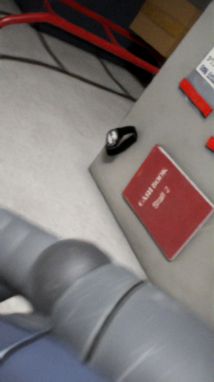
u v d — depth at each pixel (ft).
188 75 2.407
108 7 5.270
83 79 4.627
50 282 0.260
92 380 0.197
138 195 2.562
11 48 4.020
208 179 2.219
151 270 2.453
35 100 3.415
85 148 3.301
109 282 0.245
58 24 3.211
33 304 0.264
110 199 2.816
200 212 2.189
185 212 2.266
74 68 4.745
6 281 0.287
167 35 4.243
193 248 2.239
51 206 2.434
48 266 0.266
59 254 0.267
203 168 2.253
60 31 5.244
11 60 3.774
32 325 0.245
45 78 3.941
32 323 0.248
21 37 4.477
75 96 4.055
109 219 2.719
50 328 0.243
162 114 2.539
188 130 2.366
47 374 0.201
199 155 2.285
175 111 2.459
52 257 0.268
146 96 2.667
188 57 2.426
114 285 0.242
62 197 2.576
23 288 0.277
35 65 4.052
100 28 5.482
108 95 4.728
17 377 0.202
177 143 2.419
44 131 3.093
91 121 3.809
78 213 2.552
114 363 0.201
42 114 3.293
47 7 3.724
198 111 2.314
